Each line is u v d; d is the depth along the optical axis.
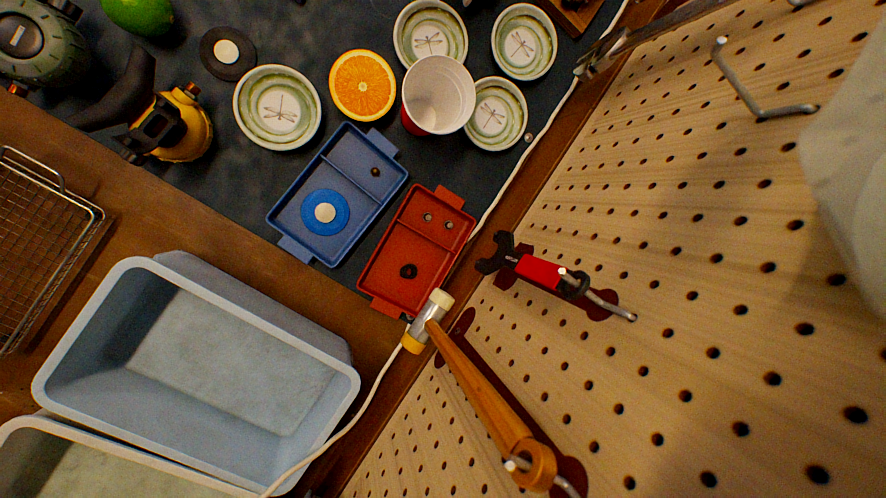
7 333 0.404
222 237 0.443
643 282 0.233
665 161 0.279
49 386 0.336
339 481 0.445
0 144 0.380
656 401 0.186
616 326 0.232
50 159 0.392
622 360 0.215
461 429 0.303
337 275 0.479
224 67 0.411
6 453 0.345
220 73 0.412
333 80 0.406
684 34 0.357
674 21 0.306
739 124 0.240
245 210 0.442
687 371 0.181
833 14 0.227
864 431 0.124
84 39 0.358
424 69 0.383
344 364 0.393
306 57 0.435
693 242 0.219
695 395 0.172
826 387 0.137
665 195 0.259
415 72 0.376
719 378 0.168
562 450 0.214
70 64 0.339
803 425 0.137
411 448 0.349
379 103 0.427
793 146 0.204
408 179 0.484
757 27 0.277
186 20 0.402
